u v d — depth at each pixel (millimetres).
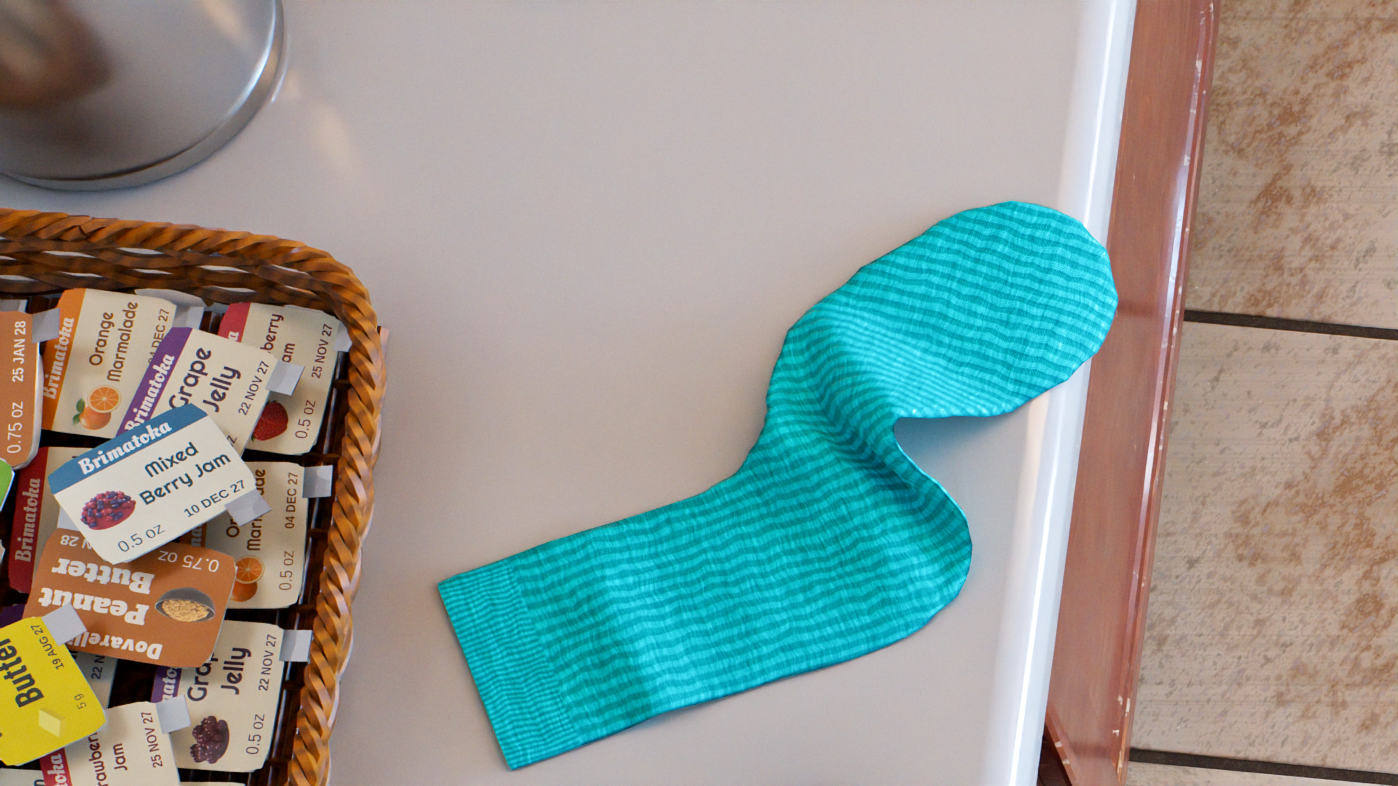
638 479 1097
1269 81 2105
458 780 1074
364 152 1124
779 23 1135
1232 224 2083
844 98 1128
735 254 1115
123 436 1047
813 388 1098
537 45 1133
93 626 1049
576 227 1118
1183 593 2027
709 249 1116
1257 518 2038
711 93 1129
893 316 1105
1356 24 2114
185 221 1118
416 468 1098
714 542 1086
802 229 1118
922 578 1081
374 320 1060
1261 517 2038
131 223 1065
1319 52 2110
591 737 1073
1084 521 1510
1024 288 1108
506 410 1103
